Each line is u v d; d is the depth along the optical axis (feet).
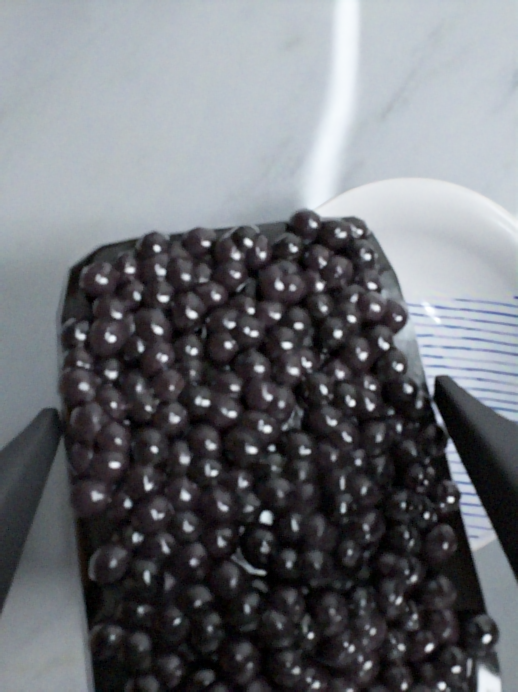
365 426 0.473
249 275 0.516
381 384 0.494
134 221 0.803
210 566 0.425
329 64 0.810
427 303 0.820
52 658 0.843
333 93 0.814
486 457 0.388
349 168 0.824
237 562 0.427
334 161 0.822
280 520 0.438
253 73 0.802
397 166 0.831
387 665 0.428
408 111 0.826
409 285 0.812
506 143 0.843
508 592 0.901
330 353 0.503
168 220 0.807
